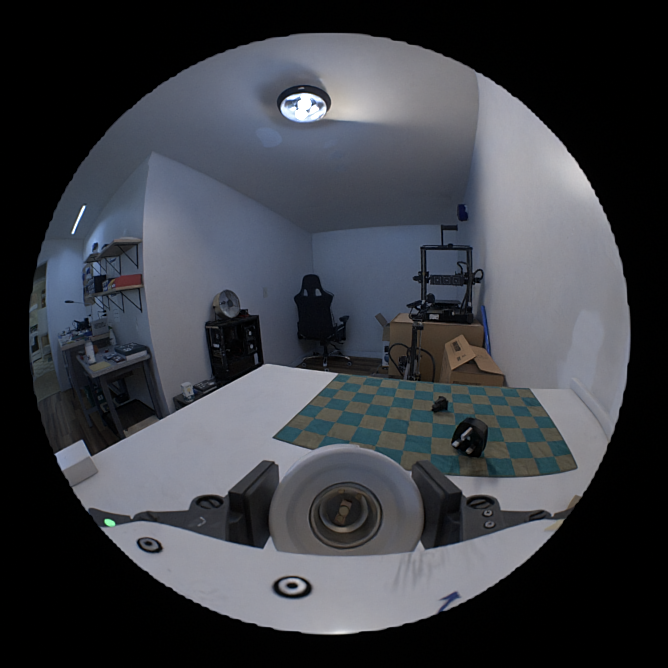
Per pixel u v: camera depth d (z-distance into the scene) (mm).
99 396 1881
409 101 852
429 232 2804
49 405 1432
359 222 2940
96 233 1775
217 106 847
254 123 1076
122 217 1362
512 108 366
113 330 1787
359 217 2765
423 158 1412
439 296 2944
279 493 77
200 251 1720
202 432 348
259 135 1207
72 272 2088
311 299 2794
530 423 300
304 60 583
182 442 315
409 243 2945
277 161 1555
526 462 222
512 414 339
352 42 423
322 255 3471
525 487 184
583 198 239
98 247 1755
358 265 3293
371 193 2103
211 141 1180
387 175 1737
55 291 1802
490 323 1270
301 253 3236
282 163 1589
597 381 267
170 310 1520
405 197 2115
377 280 3235
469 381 950
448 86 639
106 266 1652
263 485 78
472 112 789
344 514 98
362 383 536
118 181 1266
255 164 1569
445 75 552
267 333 2661
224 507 55
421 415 386
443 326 1460
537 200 513
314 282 2725
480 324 1407
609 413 186
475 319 1594
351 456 87
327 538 77
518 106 300
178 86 534
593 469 124
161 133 922
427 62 485
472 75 440
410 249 2959
